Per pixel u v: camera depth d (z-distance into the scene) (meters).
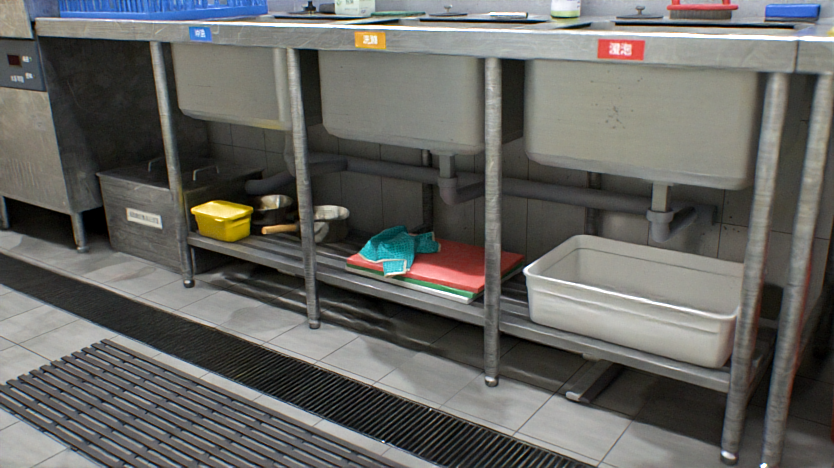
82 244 2.863
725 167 1.423
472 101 1.714
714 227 2.110
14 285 2.594
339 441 1.664
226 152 3.241
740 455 1.594
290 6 2.761
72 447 1.678
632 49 1.397
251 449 1.648
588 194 2.149
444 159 2.088
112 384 1.941
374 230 2.868
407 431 1.719
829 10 1.782
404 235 2.158
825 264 1.969
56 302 2.448
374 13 2.377
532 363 1.987
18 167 2.897
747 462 1.571
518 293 1.994
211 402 1.830
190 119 3.127
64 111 2.682
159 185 2.616
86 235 2.877
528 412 1.769
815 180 1.311
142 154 2.971
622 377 1.908
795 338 1.413
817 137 1.288
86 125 2.759
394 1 2.490
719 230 2.105
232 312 2.336
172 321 2.301
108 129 2.833
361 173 2.647
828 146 1.295
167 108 2.328
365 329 2.201
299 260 2.275
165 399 1.858
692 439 1.652
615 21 1.888
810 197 1.323
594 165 1.585
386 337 2.150
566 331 1.761
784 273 2.036
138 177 2.728
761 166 1.356
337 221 2.354
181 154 3.062
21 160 2.867
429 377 1.933
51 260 2.811
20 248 2.946
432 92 1.761
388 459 1.598
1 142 2.919
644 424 1.711
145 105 2.944
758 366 1.613
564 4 2.023
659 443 1.641
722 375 1.555
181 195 2.427
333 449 1.637
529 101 1.625
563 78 1.561
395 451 1.639
